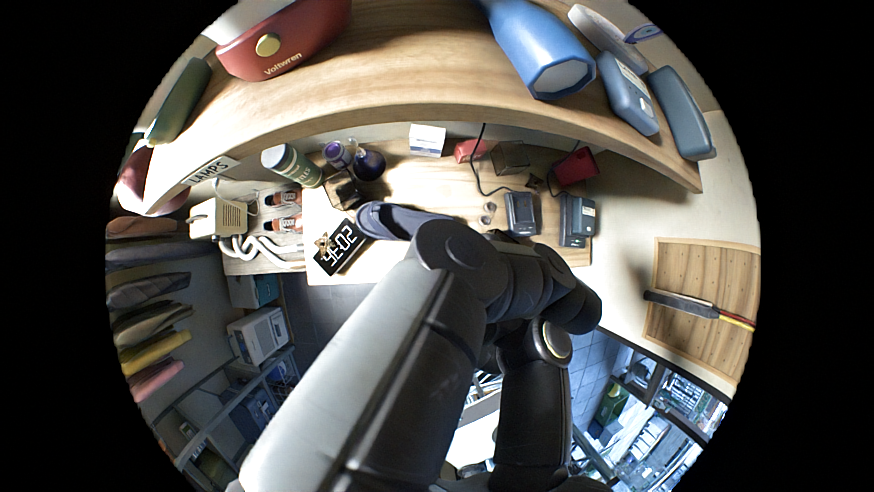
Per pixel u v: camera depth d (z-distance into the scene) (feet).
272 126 0.245
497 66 0.258
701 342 0.541
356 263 1.801
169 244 1.269
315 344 4.703
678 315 0.845
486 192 1.804
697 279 0.676
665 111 0.262
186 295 2.297
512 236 1.774
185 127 0.197
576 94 0.272
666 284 1.004
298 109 0.246
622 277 1.608
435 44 0.245
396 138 1.686
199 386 2.007
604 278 1.886
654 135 0.293
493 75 0.261
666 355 0.931
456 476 3.693
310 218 1.718
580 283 0.207
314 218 1.721
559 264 0.206
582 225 1.605
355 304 4.651
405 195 1.760
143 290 0.711
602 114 0.280
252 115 0.234
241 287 3.293
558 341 0.236
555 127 0.313
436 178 1.759
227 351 3.296
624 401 5.302
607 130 0.285
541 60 0.171
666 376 3.197
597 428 5.536
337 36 0.216
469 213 1.817
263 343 3.416
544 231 1.887
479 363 0.333
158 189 0.206
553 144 1.716
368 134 1.541
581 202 1.583
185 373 1.739
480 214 1.825
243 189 2.061
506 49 0.211
